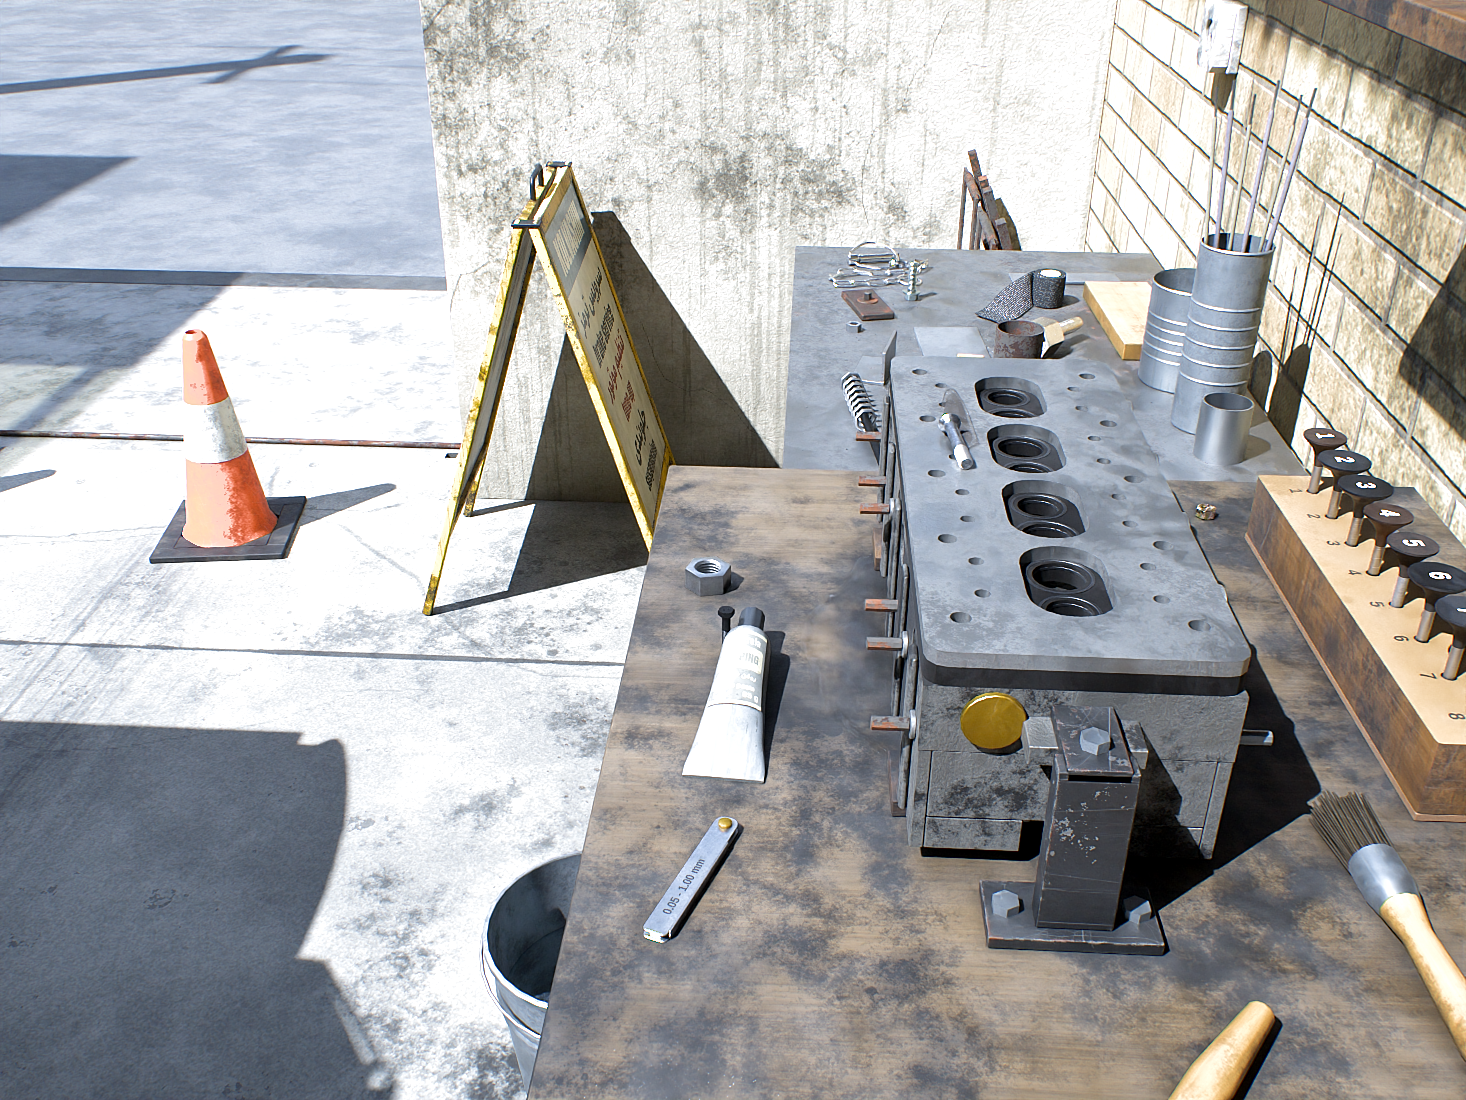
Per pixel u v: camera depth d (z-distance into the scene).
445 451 3.347
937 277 1.955
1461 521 1.160
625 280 2.854
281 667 2.521
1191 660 0.696
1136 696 0.708
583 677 2.497
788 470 1.215
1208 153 1.931
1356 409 1.387
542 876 1.714
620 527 3.003
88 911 1.974
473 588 2.772
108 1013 1.810
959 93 2.636
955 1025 0.671
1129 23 2.441
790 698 0.911
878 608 0.854
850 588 1.036
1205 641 0.711
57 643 2.589
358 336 4.043
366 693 2.450
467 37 2.639
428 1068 1.735
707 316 2.881
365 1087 1.709
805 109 2.667
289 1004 1.825
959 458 0.889
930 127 2.670
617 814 0.807
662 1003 0.682
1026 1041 0.662
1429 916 0.737
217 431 2.819
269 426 3.473
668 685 0.923
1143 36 2.334
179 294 4.368
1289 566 1.008
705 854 0.769
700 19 2.599
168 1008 1.818
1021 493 0.880
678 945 0.716
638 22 2.608
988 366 1.048
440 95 2.695
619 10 2.600
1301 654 0.960
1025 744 0.706
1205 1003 0.683
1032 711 0.716
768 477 1.202
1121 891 0.741
